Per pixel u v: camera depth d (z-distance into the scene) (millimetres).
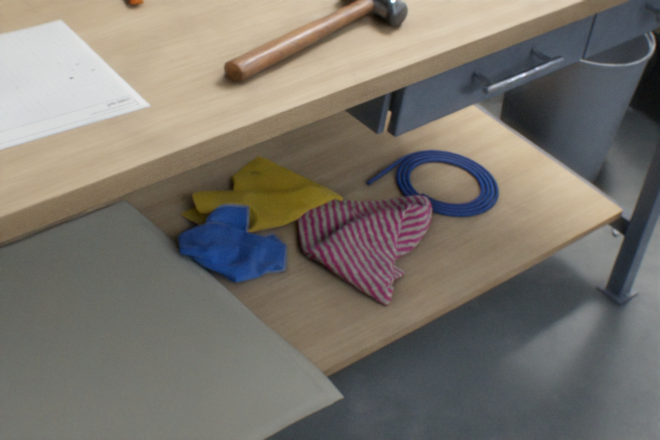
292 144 2778
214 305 2356
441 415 2504
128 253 2433
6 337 2226
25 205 1441
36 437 2064
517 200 2731
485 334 2698
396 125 1912
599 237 3001
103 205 2542
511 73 2041
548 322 2751
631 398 2603
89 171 1502
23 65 1647
